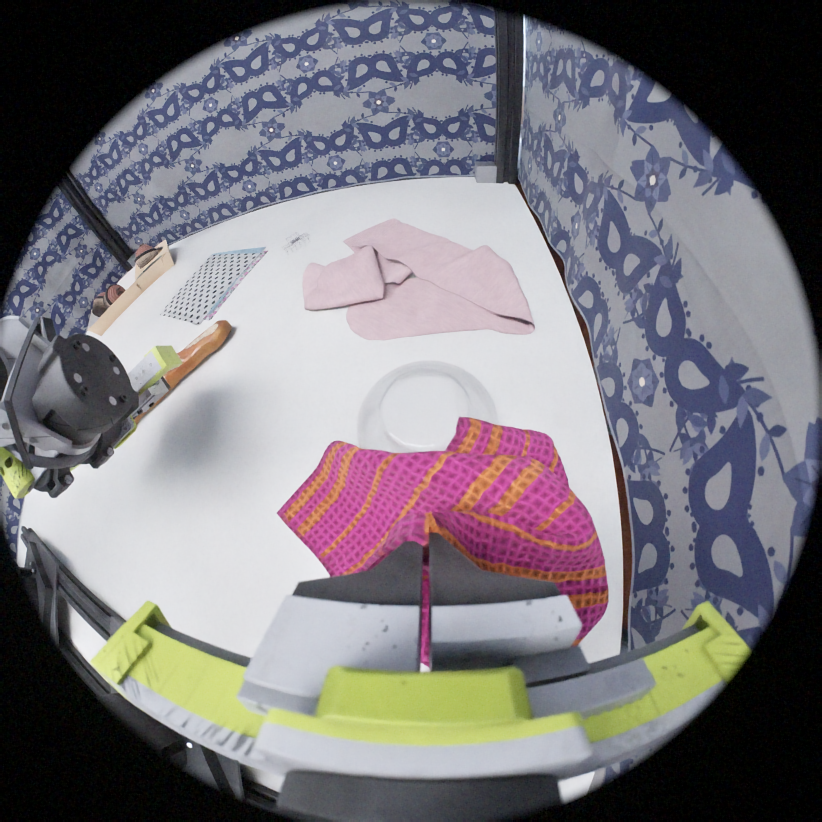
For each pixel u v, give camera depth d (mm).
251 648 184
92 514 258
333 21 177
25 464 70
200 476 260
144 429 301
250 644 186
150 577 217
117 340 421
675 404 142
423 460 185
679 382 136
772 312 59
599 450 221
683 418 136
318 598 70
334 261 364
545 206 337
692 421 127
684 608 104
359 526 219
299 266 386
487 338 284
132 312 455
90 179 309
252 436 272
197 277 436
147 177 387
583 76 127
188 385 318
